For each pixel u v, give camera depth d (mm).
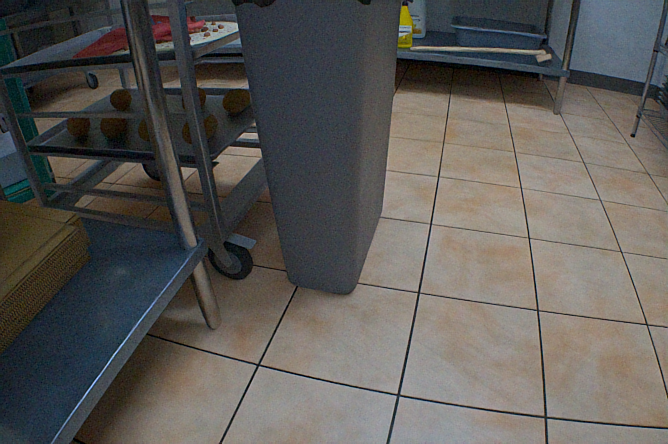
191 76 752
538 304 1016
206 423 776
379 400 820
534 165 1609
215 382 855
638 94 2462
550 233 1249
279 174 869
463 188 1465
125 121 1073
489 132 1862
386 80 959
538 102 2225
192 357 907
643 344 885
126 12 545
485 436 743
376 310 1019
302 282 1063
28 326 644
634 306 986
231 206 1105
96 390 567
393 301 1042
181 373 871
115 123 1025
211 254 1072
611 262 1130
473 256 1171
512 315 990
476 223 1297
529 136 1837
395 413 798
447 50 2064
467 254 1179
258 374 874
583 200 1401
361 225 974
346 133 772
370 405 812
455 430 759
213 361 900
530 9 2382
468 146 1740
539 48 2312
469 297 1044
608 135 1882
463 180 1510
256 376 870
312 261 1005
